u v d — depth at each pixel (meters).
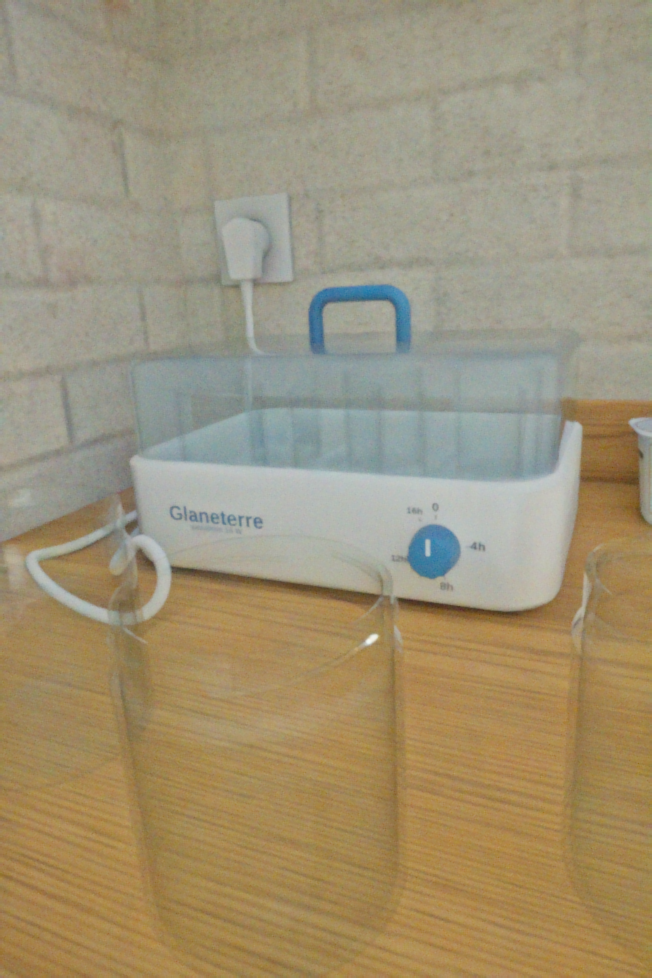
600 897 0.193
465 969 0.175
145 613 0.360
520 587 0.339
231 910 0.195
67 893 0.203
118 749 0.267
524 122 0.535
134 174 0.619
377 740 0.264
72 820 0.232
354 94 0.581
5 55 0.486
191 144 0.654
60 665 0.331
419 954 0.179
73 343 0.565
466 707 0.282
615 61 0.501
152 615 0.362
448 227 0.581
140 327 0.641
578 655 0.316
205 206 0.666
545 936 0.182
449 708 0.282
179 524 0.413
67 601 0.376
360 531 0.363
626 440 0.557
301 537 0.379
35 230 0.521
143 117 0.625
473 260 0.580
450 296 0.596
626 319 0.546
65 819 0.232
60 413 0.557
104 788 0.246
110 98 0.585
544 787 0.235
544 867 0.203
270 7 0.588
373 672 0.311
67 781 0.251
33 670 0.328
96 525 0.535
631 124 0.508
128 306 0.624
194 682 0.310
